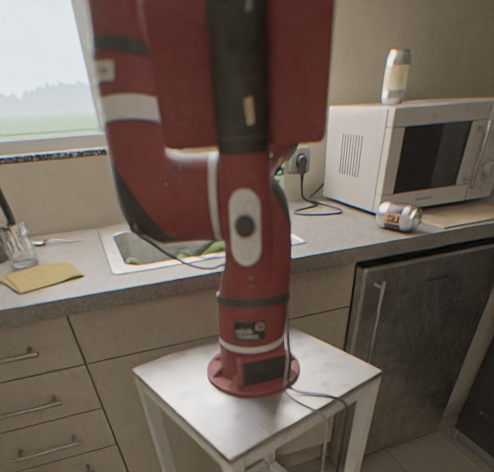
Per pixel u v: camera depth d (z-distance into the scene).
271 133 0.575
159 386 0.814
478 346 1.522
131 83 0.582
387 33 1.244
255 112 0.523
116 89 0.584
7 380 0.930
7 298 0.839
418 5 1.227
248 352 0.741
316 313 1.144
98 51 0.569
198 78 0.536
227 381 0.799
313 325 1.162
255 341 0.725
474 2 1.278
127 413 1.116
